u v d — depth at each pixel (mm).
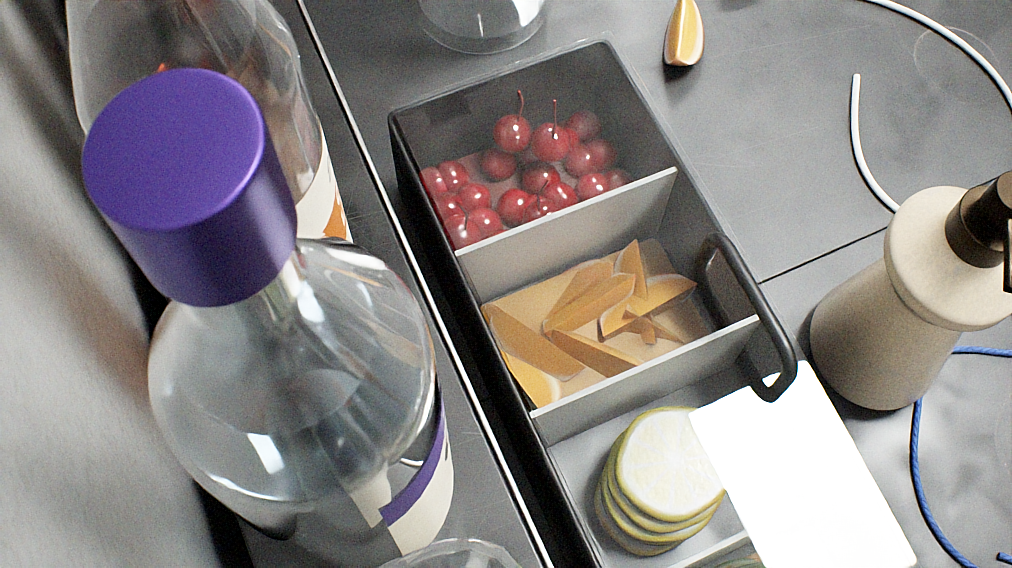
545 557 398
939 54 601
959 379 507
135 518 330
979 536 470
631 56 594
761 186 556
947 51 602
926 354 439
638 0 614
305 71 502
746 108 579
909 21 612
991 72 591
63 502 261
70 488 272
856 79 585
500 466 419
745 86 586
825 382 506
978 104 585
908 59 598
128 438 366
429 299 447
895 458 488
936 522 474
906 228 403
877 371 460
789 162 563
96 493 296
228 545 479
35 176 370
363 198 470
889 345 443
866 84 589
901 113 580
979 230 371
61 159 430
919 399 498
